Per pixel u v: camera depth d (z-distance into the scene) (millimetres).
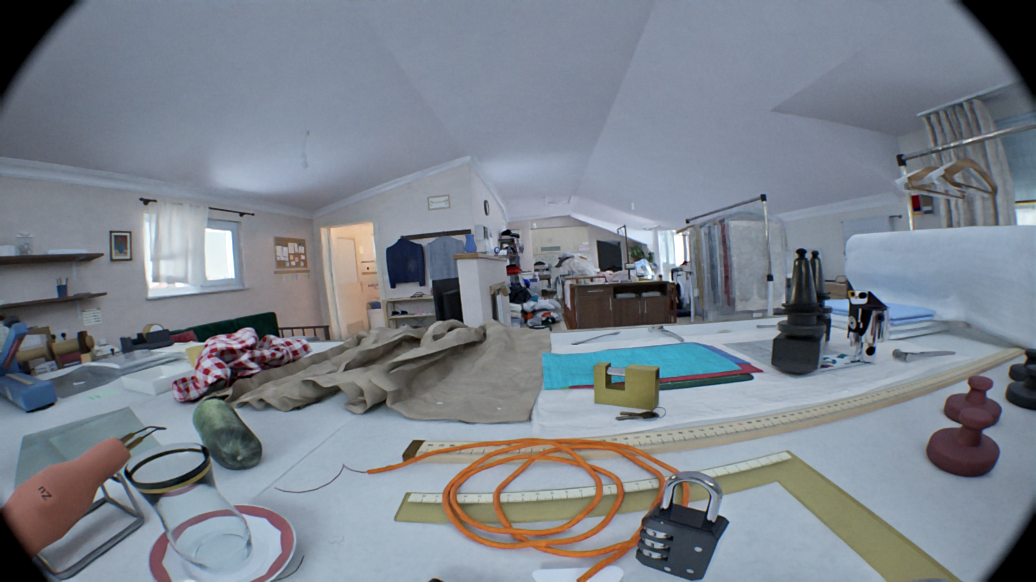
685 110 2338
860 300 402
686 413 347
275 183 2970
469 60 1884
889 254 576
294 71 1514
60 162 971
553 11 1374
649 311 4135
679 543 132
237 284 3076
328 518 198
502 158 4221
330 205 4226
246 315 3124
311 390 434
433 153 3647
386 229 4321
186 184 2171
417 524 200
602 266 14103
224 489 213
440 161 3965
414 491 242
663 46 1615
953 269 393
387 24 1370
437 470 275
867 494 150
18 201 768
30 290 941
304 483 242
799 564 116
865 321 384
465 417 379
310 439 329
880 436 212
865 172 1930
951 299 417
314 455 294
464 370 590
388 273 4301
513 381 512
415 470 275
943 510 98
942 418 195
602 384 397
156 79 976
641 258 11189
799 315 389
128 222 1725
